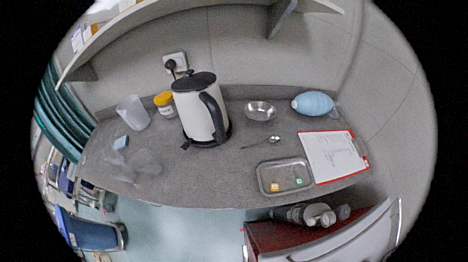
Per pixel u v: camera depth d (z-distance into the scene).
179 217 0.898
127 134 0.451
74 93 0.291
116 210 0.820
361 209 0.249
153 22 0.211
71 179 0.295
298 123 0.456
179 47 0.331
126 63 0.322
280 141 0.405
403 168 0.122
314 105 0.403
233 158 0.372
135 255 0.498
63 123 0.223
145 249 0.598
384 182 0.211
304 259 0.121
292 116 0.482
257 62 0.411
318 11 0.127
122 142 0.402
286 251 0.153
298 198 0.283
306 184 0.301
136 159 0.370
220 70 0.439
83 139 0.443
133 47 0.273
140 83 0.431
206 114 0.299
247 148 0.392
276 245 0.226
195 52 0.360
